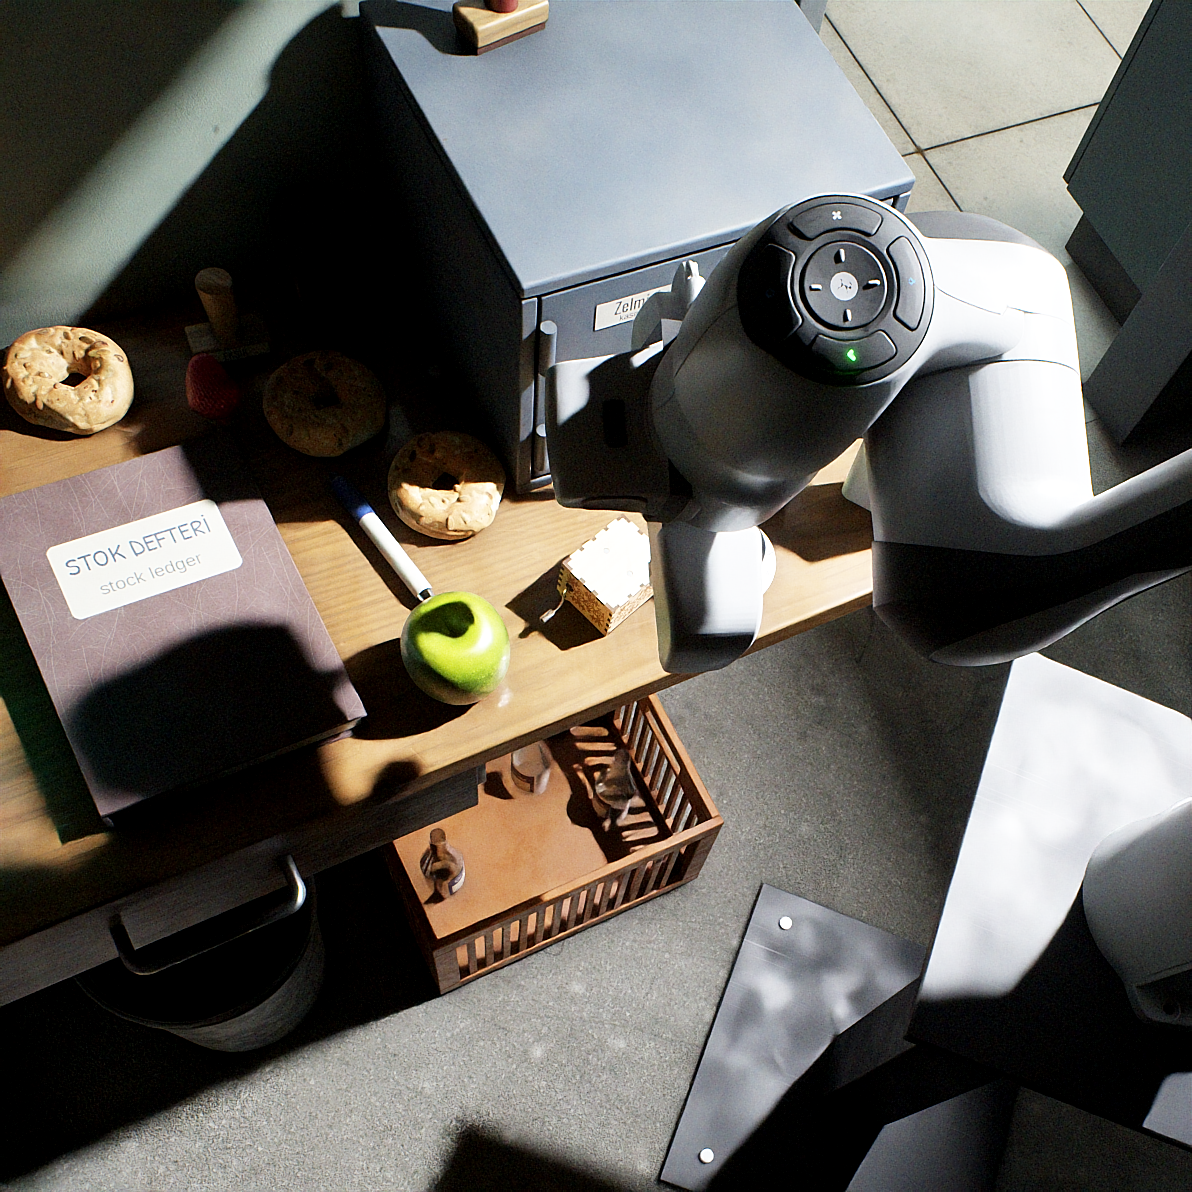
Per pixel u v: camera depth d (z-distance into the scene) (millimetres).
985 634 499
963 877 883
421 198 829
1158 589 2099
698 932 1728
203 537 833
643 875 1587
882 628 1964
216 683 799
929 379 486
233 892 878
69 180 801
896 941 1767
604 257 745
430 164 782
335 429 880
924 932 1794
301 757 817
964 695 1950
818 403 440
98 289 884
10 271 837
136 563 818
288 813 802
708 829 1527
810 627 954
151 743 777
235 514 844
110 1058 1525
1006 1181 1688
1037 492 481
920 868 1829
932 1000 845
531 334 766
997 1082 1722
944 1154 1672
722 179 786
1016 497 479
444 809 941
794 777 1842
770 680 1892
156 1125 1509
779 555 946
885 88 2404
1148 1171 1732
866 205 431
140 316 911
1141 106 2039
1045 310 487
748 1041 1674
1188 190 2024
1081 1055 852
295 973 1373
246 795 801
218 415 867
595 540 870
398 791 835
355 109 859
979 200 2345
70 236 837
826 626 1945
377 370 935
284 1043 1570
